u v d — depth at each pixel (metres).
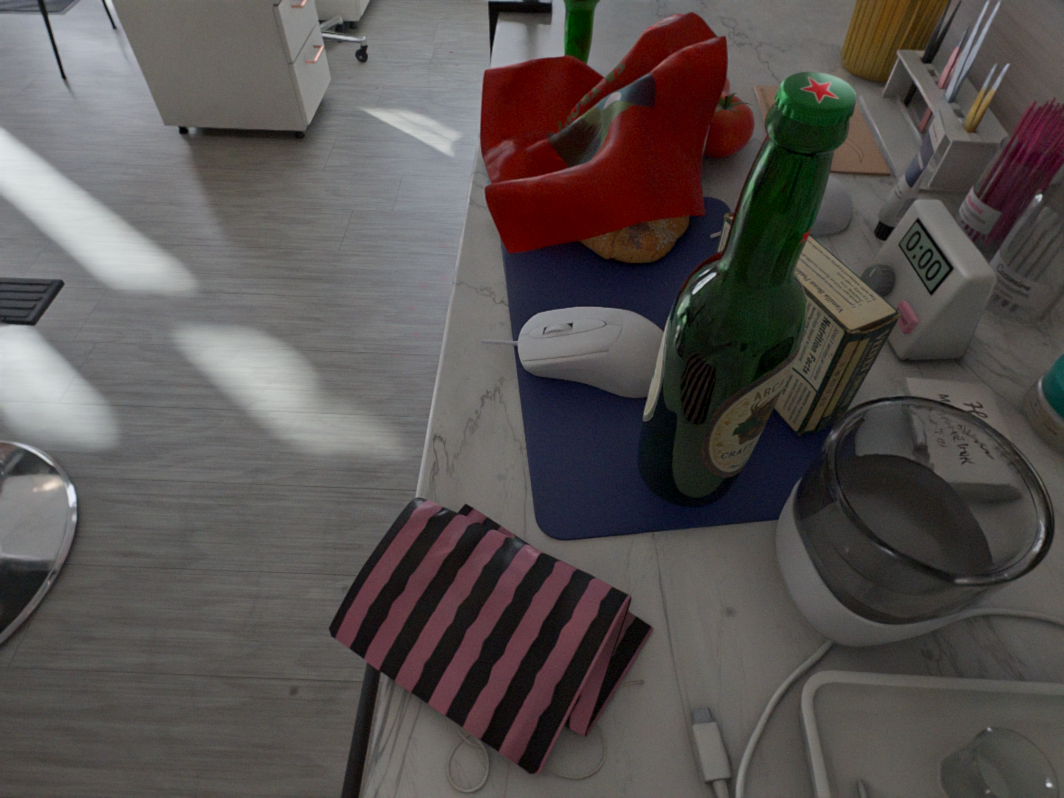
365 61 2.633
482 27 2.852
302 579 1.280
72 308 1.731
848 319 0.337
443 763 0.288
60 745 1.092
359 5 2.727
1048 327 0.466
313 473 1.430
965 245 0.404
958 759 0.288
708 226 0.528
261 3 1.925
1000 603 0.338
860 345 0.341
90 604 1.241
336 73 2.566
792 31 0.764
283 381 1.590
